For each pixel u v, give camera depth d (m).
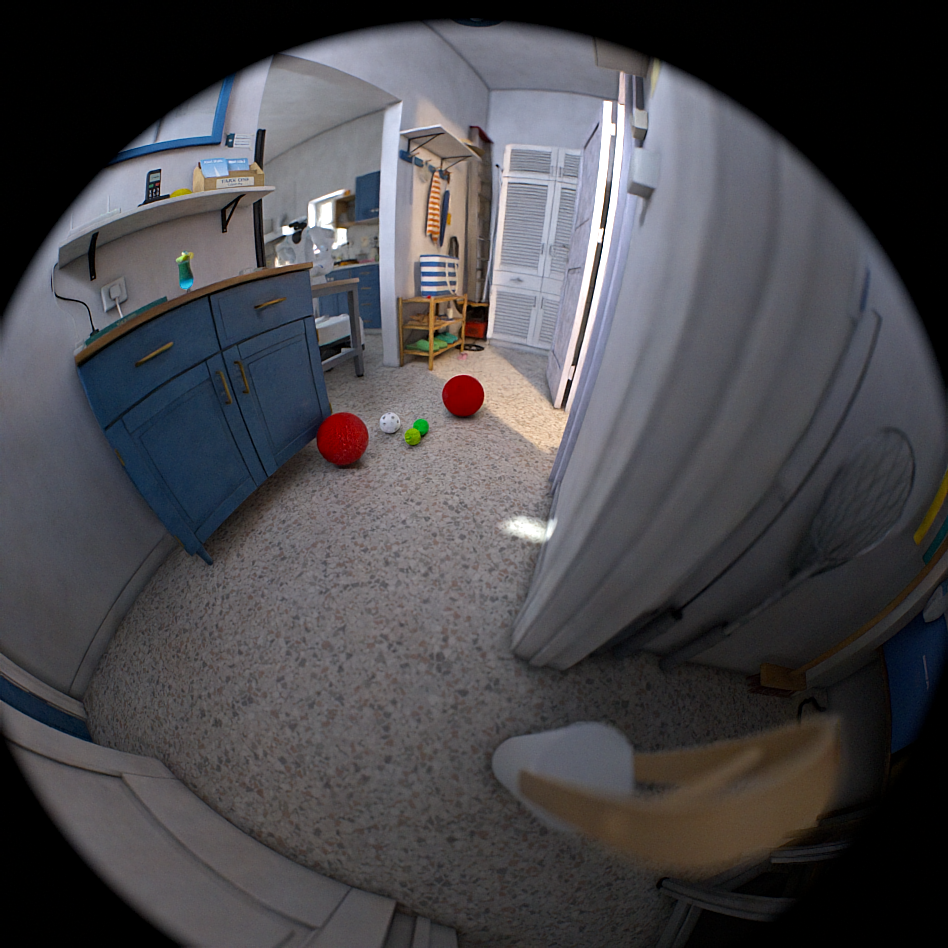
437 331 2.200
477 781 0.463
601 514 0.295
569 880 0.270
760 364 0.110
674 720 0.524
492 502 1.020
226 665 0.558
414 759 0.490
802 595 0.311
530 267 1.794
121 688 0.379
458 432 1.320
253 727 0.471
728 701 0.526
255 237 0.589
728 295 0.098
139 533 0.607
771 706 0.468
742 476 0.183
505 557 0.867
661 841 0.053
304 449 1.192
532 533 0.936
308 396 0.921
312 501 0.975
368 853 0.320
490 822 0.396
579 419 0.817
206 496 0.645
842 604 0.243
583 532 0.332
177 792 0.238
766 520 0.287
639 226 0.289
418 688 0.603
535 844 0.352
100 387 0.222
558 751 0.260
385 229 1.152
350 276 2.238
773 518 0.278
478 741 0.527
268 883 0.145
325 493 1.006
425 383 1.721
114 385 0.258
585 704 0.582
